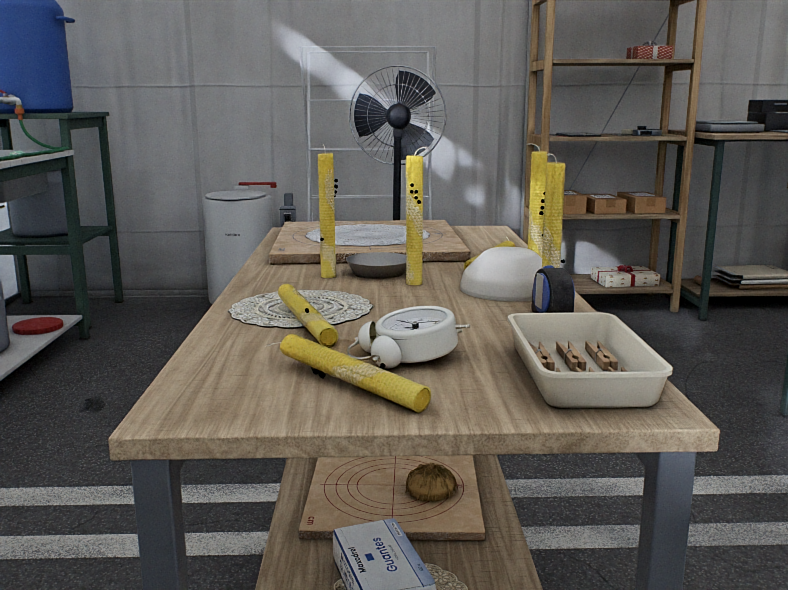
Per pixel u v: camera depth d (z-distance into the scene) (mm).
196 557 1835
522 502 2080
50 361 3204
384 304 1095
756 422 2588
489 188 4196
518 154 4158
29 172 2943
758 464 2292
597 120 4119
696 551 1854
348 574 1292
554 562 1812
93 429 2545
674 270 3867
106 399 2798
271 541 1473
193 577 1758
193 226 4200
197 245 4227
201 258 4245
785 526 1960
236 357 872
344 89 4045
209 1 3917
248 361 859
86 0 3896
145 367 3130
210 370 831
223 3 3921
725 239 4306
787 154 4196
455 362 854
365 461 1752
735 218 4277
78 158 4090
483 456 1819
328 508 1552
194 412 720
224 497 2108
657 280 3956
